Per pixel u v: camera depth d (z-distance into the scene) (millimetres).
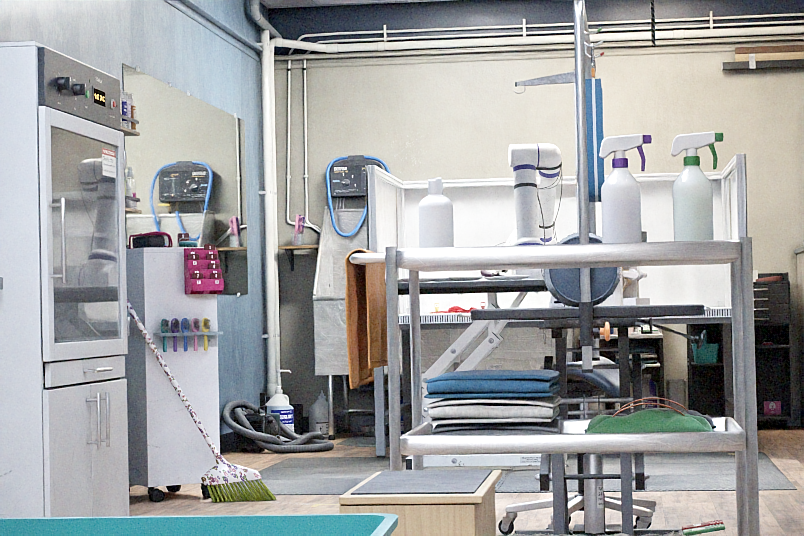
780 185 11274
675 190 3344
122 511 5869
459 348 8321
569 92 11447
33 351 5158
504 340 10773
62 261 5177
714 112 11333
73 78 5461
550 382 3415
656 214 10521
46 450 5151
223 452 10062
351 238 11546
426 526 2683
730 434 3251
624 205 3332
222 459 7447
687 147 3349
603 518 4993
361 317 3564
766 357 11212
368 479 2958
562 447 3287
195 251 7584
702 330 11261
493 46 11491
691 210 3322
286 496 7614
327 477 8331
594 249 3288
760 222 11284
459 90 11532
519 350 10761
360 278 3571
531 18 11486
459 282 8190
